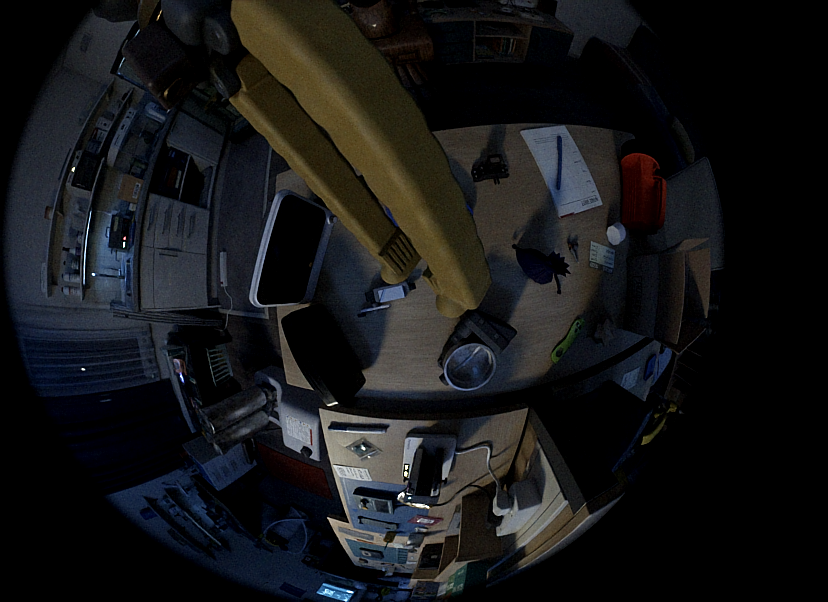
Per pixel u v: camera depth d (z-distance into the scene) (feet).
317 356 1.051
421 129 0.202
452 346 1.001
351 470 1.030
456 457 0.829
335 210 0.466
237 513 2.459
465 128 1.247
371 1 1.383
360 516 0.867
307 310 1.213
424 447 0.880
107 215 2.814
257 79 0.260
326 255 1.473
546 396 0.764
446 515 0.644
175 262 3.996
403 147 0.195
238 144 6.044
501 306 1.049
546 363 0.866
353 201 0.455
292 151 0.354
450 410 1.109
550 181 0.985
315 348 1.076
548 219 0.995
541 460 0.395
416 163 0.207
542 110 2.955
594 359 0.698
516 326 0.994
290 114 0.326
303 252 1.255
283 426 2.774
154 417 2.603
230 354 4.945
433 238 0.260
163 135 3.368
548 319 0.919
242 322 4.854
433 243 0.272
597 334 0.690
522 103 3.143
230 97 0.276
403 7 2.480
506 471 0.647
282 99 0.305
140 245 3.039
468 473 0.755
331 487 3.321
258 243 1.084
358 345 1.310
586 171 0.866
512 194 1.099
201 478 2.529
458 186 0.254
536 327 0.942
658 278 0.333
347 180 0.434
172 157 3.925
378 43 1.955
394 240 0.529
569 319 0.855
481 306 1.093
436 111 2.849
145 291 3.027
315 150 0.374
